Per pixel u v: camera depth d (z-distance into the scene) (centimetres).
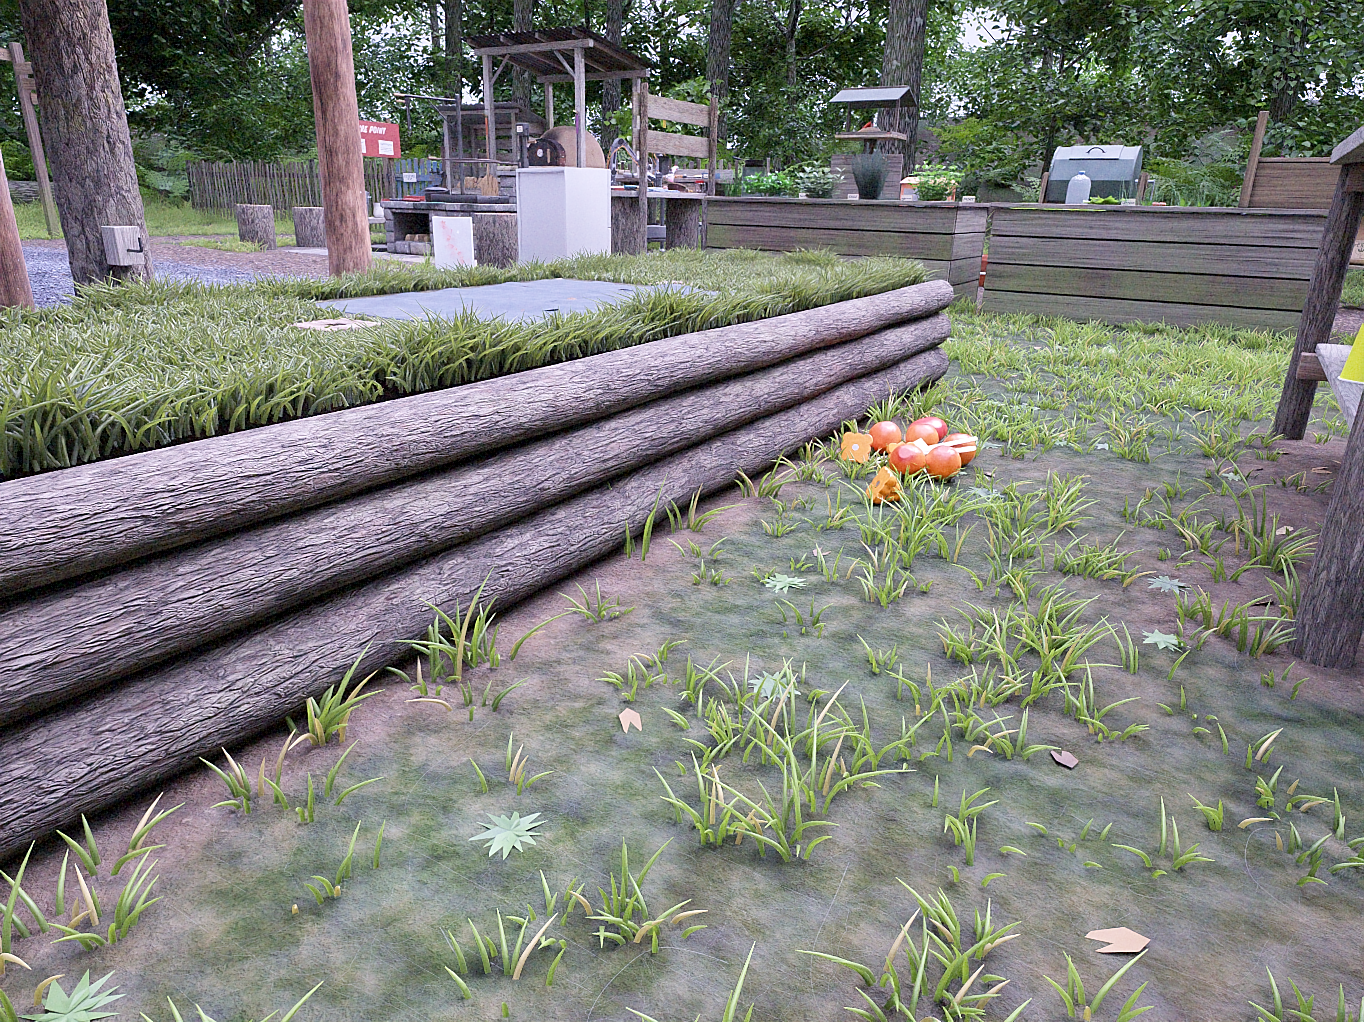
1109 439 232.3
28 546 71.4
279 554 91.9
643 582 138.8
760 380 184.9
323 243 951.9
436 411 108.2
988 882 79.0
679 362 152.6
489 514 118.1
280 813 85.3
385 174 1328.2
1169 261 437.0
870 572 138.2
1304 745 100.1
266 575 90.6
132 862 78.6
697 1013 65.5
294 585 93.6
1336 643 116.2
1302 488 193.9
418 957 69.6
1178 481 197.8
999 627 126.7
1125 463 210.6
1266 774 94.9
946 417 242.4
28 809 74.9
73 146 262.8
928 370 278.5
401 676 108.5
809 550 153.1
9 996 65.4
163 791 88.0
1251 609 134.4
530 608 129.3
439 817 85.3
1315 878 77.3
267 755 94.0
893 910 75.6
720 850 82.0
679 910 75.0
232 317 147.3
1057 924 74.6
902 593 135.8
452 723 100.7
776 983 68.2
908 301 254.8
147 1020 59.2
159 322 140.9
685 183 949.1
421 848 81.2
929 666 110.9
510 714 102.7
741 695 107.7
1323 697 110.2
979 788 91.7
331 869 78.4
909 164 1210.9
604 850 81.5
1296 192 407.3
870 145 704.3
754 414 182.8
